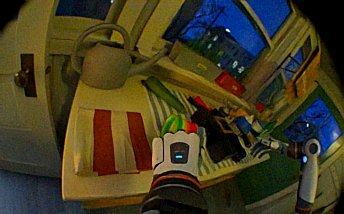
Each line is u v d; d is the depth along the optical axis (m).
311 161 0.211
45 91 0.297
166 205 0.102
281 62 0.594
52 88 0.434
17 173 0.624
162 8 0.304
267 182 1.431
